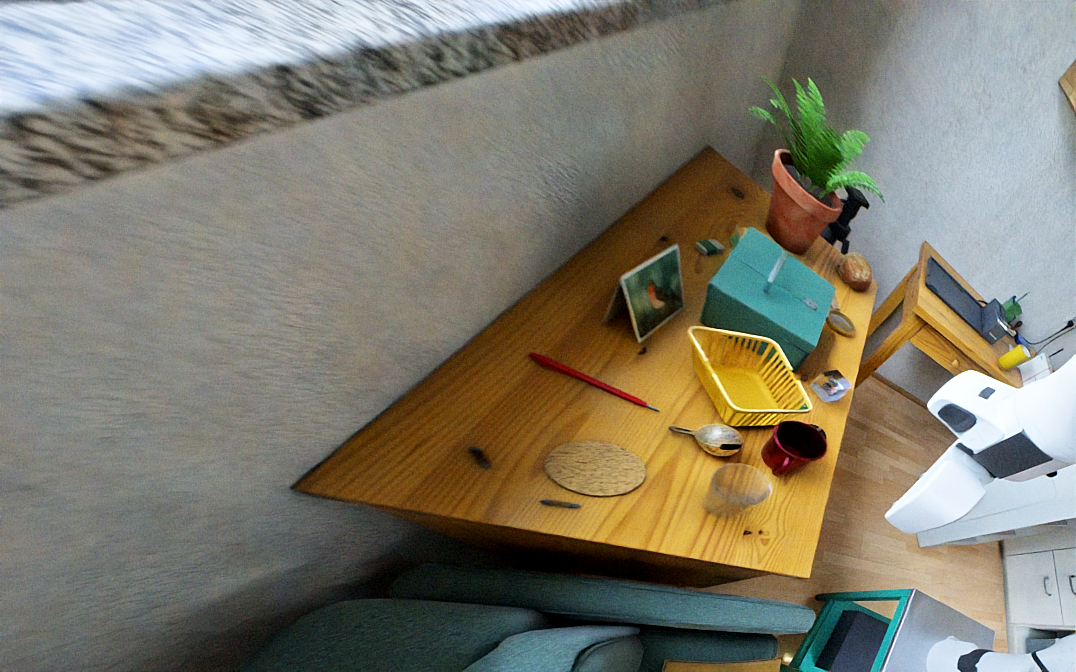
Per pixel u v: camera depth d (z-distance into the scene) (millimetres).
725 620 546
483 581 399
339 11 166
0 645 171
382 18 176
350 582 364
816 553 1369
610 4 287
